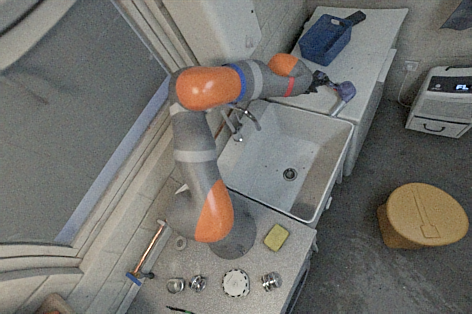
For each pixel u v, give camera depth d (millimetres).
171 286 1143
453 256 1640
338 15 1645
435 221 1399
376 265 1726
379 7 1576
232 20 860
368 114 1640
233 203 1113
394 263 1700
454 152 1878
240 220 1079
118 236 1023
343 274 1764
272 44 1558
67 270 906
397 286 1646
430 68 1774
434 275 1624
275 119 1618
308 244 1082
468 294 1572
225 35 859
